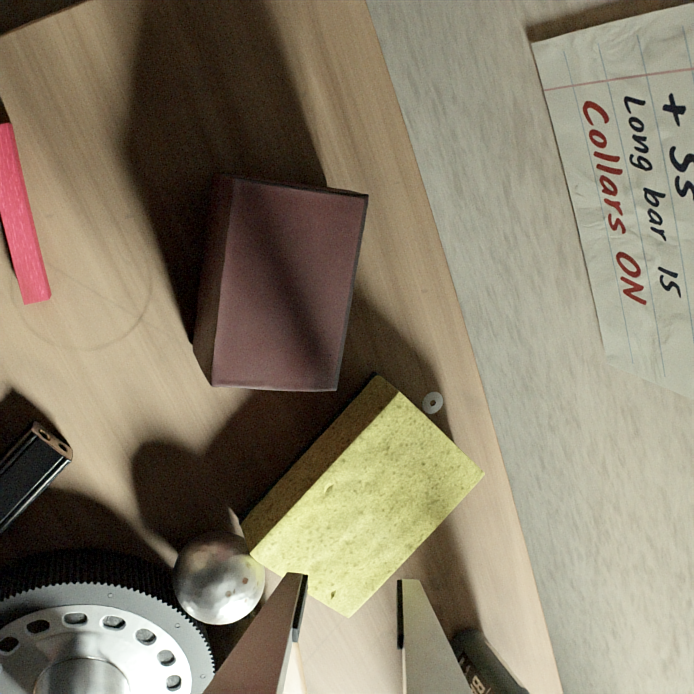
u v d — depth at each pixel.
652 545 0.325
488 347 0.419
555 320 0.324
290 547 0.283
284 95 0.256
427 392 0.320
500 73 0.271
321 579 0.294
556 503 0.424
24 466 0.251
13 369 0.251
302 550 0.286
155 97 0.240
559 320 0.320
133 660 0.277
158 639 0.278
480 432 0.339
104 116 0.235
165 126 0.244
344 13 0.254
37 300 0.237
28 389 0.255
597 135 0.230
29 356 0.251
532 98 0.258
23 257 0.231
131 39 0.230
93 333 0.258
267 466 0.302
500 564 0.374
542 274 0.316
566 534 0.431
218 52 0.242
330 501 0.283
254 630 0.204
